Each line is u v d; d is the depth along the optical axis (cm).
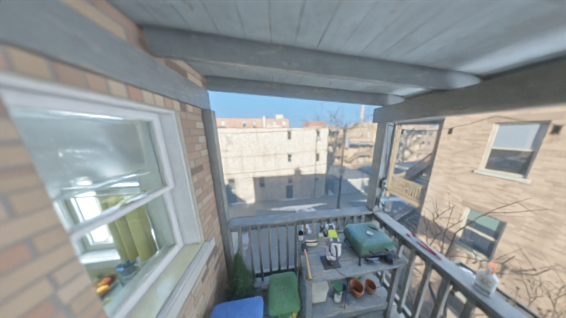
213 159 128.1
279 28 61.5
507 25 54.4
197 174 108.7
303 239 151.9
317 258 128.7
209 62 71.1
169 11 55.2
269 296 129.1
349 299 140.3
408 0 46.4
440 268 99.7
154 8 54.2
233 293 127.9
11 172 32.4
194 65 100.9
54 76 39.5
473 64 82.7
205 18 57.9
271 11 53.1
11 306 31.8
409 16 52.4
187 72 100.6
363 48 72.6
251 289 145.7
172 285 82.2
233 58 70.7
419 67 86.5
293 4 49.8
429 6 48.1
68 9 39.9
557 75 56.6
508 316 72.2
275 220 153.5
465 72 92.0
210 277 122.5
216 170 130.9
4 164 31.6
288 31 63.0
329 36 65.0
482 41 63.6
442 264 100.8
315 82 122.7
